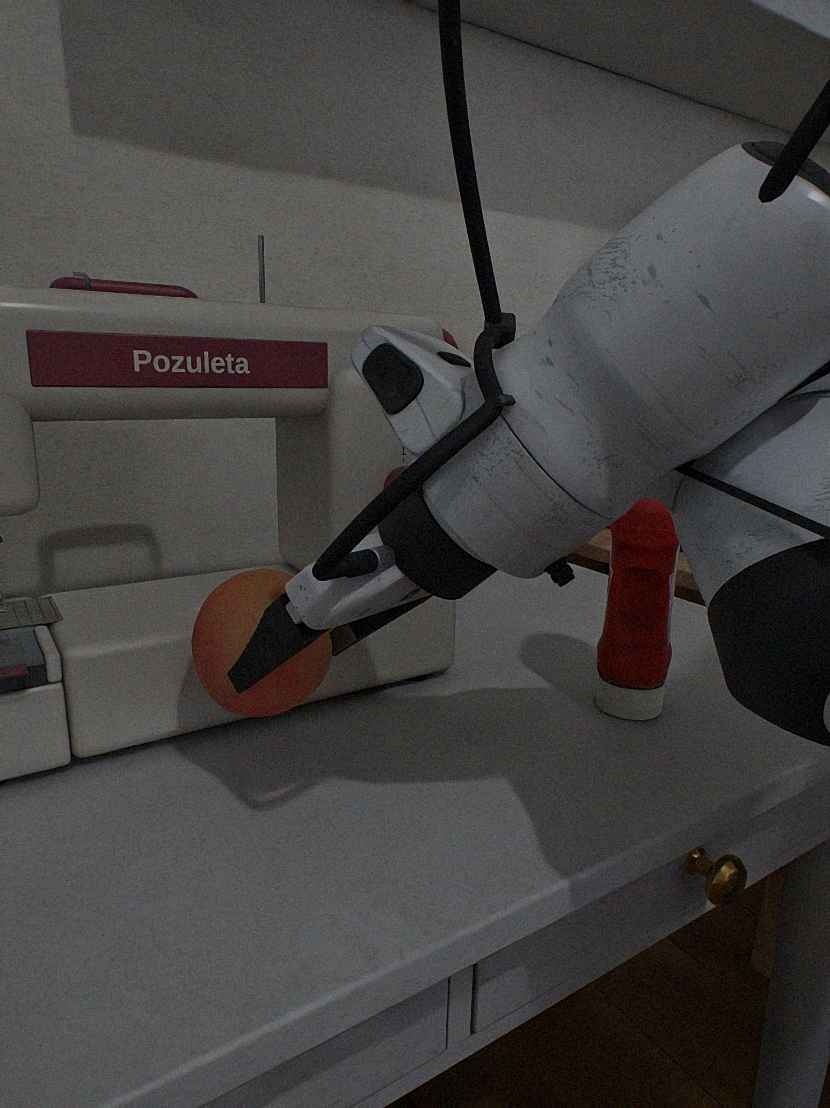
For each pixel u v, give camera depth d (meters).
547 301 0.986
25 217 0.645
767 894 1.213
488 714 0.526
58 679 0.420
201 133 0.707
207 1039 0.268
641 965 1.251
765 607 0.240
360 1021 0.299
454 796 0.424
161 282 0.717
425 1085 1.032
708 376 0.246
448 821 0.401
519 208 0.928
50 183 0.649
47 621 0.465
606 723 0.517
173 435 0.757
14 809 0.402
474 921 0.329
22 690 0.411
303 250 0.788
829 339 0.244
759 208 0.227
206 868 0.359
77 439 0.708
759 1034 1.125
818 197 0.222
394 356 0.311
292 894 0.343
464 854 0.374
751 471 0.274
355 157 0.796
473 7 0.795
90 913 0.328
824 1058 0.690
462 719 0.518
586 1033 1.120
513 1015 0.423
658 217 0.249
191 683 0.465
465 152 0.263
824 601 0.227
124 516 0.748
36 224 0.650
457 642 0.663
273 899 0.339
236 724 0.502
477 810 0.411
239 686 0.375
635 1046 1.100
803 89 0.998
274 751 0.469
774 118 1.113
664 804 0.422
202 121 0.705
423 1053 0.384
